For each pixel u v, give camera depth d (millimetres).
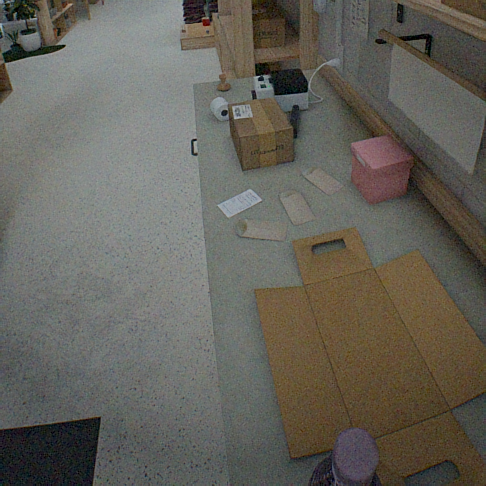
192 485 953
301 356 580
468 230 782
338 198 973
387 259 778
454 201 835
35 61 4611
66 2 6048
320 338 618
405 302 668
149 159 2637
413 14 974
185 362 1328
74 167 2546
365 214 912
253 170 1102
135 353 1357
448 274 725
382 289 706
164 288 1654
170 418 1136
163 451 1039
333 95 1531
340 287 718
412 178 1016
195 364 1321
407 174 943
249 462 446
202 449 1047
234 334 635
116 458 1014
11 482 924
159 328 1463
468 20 486
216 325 653
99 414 1137
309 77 1705
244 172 1094
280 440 472
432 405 497
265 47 1910
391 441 456
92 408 1154
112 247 1884
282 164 1124
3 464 966
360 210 926
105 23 6200
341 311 667
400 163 915
